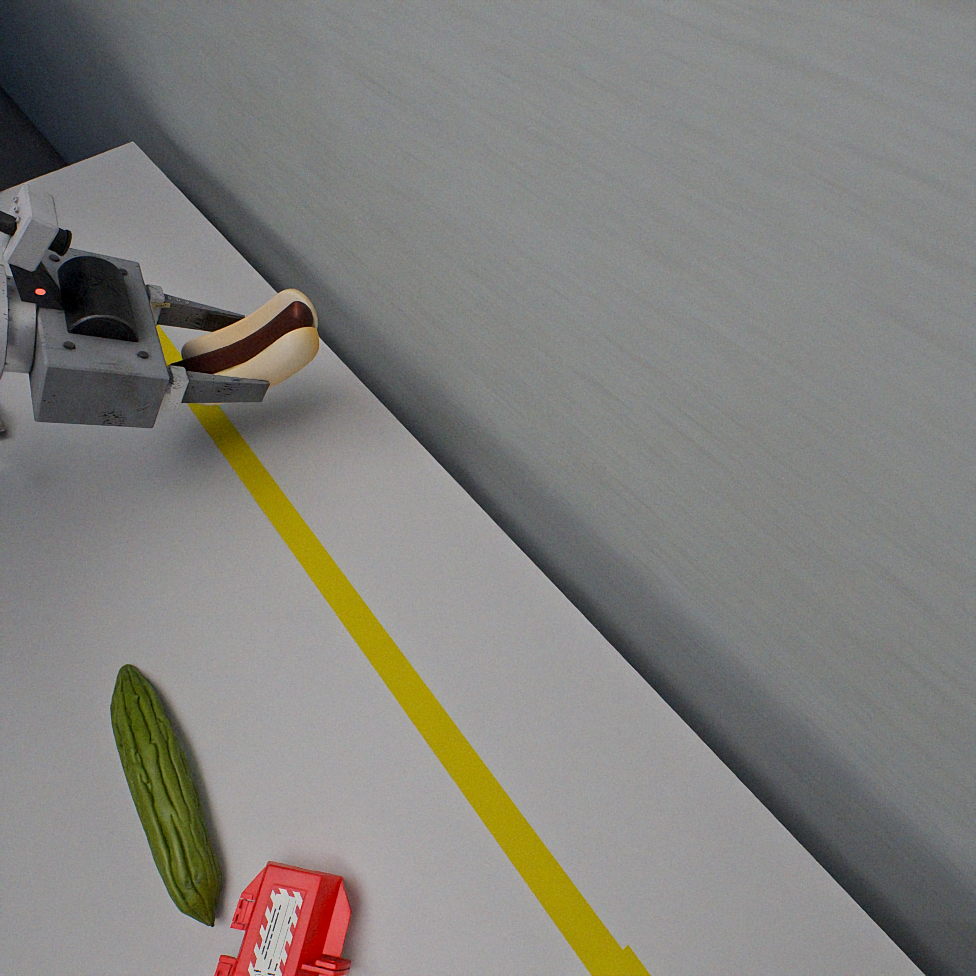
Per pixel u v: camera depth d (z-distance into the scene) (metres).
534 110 0.327
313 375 0.673
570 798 0.449
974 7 0.175
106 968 0.403
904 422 0.262
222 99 0.670
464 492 0.589
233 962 0.380
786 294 0.272
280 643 0.515
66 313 0.424
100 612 0.533
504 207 0.393
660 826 0.439
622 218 0.321
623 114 0.286
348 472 0.605
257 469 0.609
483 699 0.488
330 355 0.688
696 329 0.324
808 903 0.413
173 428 0.638
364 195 0.534
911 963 0.395
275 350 0.493
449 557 0.554
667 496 0.430
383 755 0.468
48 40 1.228
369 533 0.568
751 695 0.493
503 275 0.436
